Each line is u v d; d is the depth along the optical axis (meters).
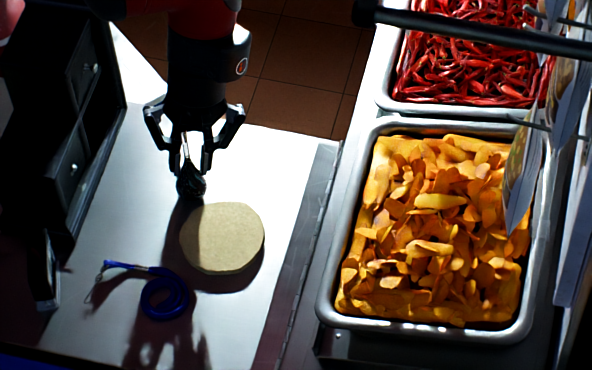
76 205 1.773
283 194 1.811
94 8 1.537
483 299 1.595
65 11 1.727
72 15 1.726
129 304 1.706
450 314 1.580
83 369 1.742
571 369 1.353
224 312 1.699
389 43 1.878
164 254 1.752
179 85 1.669
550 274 1.736
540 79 1.789
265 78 3.094
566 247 1.391
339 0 3.246
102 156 1.827
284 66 3.116
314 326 1.688
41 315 1.695
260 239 1.756
